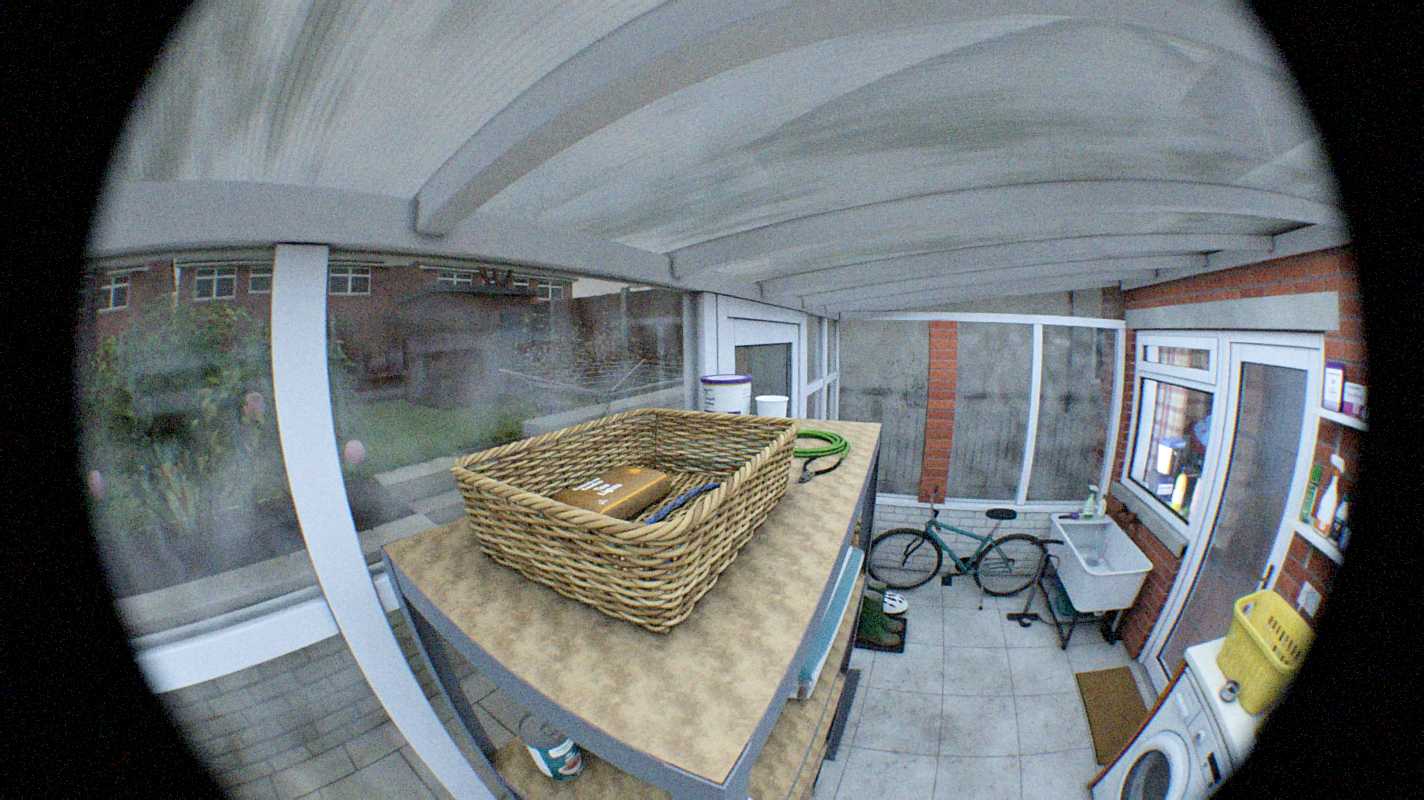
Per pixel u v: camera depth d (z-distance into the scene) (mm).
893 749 1253
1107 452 2135
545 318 6985
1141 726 473
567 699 179
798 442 788
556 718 181
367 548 1298
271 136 156
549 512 253
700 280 1037
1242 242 503
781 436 442
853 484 546
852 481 558
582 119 267
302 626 219
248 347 1165
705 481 559
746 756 148
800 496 514
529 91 268
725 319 1181
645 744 152
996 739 1101
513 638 227
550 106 257
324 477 284
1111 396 2226
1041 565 1906
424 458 2822
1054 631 1711
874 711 1538
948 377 2676
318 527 268
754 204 689
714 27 191
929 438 2777
